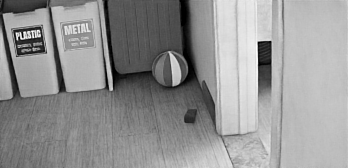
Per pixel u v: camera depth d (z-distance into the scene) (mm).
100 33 2471
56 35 2437
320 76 903
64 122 2267
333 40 823
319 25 878
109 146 2049
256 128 2079
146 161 1929
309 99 976
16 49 2429
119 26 2550
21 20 2373
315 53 915
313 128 968
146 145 2039
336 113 843
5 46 2447
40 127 2235
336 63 821
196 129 2134
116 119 2264
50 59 2477
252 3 1862
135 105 2382
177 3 2541
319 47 891
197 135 2087
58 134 2166
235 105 2017
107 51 2472
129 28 2560
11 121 2306
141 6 2524
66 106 2420
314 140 968
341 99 816
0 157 2008
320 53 890
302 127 1035
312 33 919
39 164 1947
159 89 2531
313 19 904
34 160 1976
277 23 1092
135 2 2512
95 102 2440
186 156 1944
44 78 2512
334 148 866
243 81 1967
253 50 1936
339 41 798
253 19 1887
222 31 1891
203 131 2114
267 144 1981
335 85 836
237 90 1993
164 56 2470
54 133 2176
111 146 2048
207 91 2272
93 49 2484
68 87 2550
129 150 2011
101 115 2309
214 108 2118
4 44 2432
